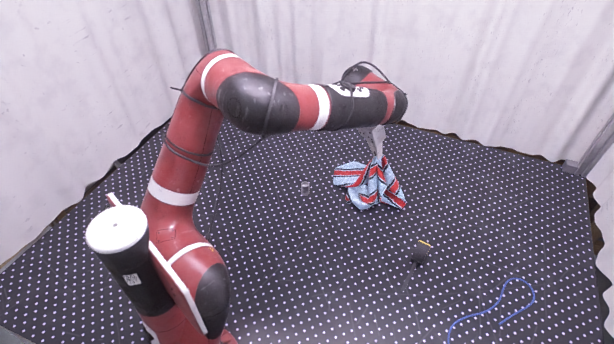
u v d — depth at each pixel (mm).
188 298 555
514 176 1472
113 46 1346
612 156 1356
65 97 1230
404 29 1419
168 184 801
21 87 1108
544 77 1344
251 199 1384
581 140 1453
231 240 1261
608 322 1064
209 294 755
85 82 1283
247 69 673
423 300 1121
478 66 1421
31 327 1064
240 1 1623
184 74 1705
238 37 1739
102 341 1037
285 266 1195
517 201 1386
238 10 1650
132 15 1370
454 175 1474
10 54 1056
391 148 1579
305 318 1082
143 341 1037
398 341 1040
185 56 1707
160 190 808
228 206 1361
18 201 1182
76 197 1358
